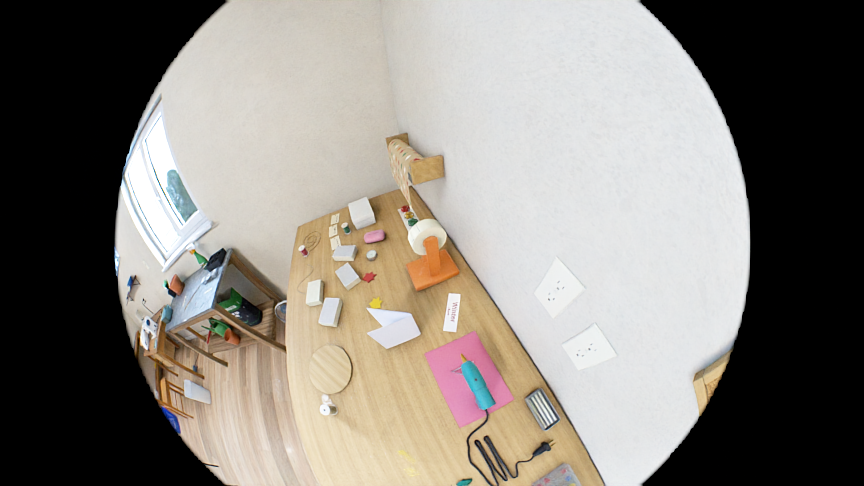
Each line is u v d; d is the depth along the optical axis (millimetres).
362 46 518
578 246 214
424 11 232
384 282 620
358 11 363
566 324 269
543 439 245
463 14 169
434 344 469
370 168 979
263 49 288
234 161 564
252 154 608
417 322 517
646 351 109
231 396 653
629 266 140
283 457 441
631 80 59
